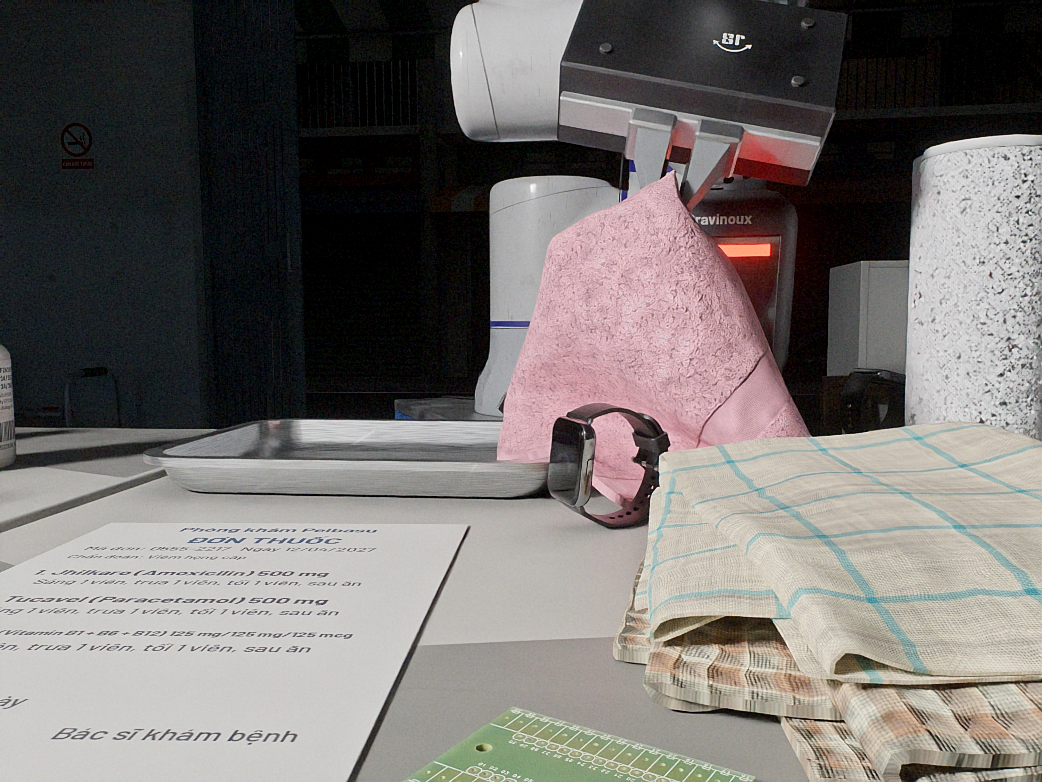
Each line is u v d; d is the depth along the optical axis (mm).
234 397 3877
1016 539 202
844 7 4795
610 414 447
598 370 428
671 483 304
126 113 3701
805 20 447
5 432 499
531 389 463
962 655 164
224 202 3800
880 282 2160
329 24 5067
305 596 264
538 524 358
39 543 334
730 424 376
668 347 386
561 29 618
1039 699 158
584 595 267
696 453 319
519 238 1029
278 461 402
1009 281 445
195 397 3776
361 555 309
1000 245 445
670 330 384
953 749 147
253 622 242
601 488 385
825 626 167
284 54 3681
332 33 5135
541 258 1021
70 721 184
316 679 203
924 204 472
